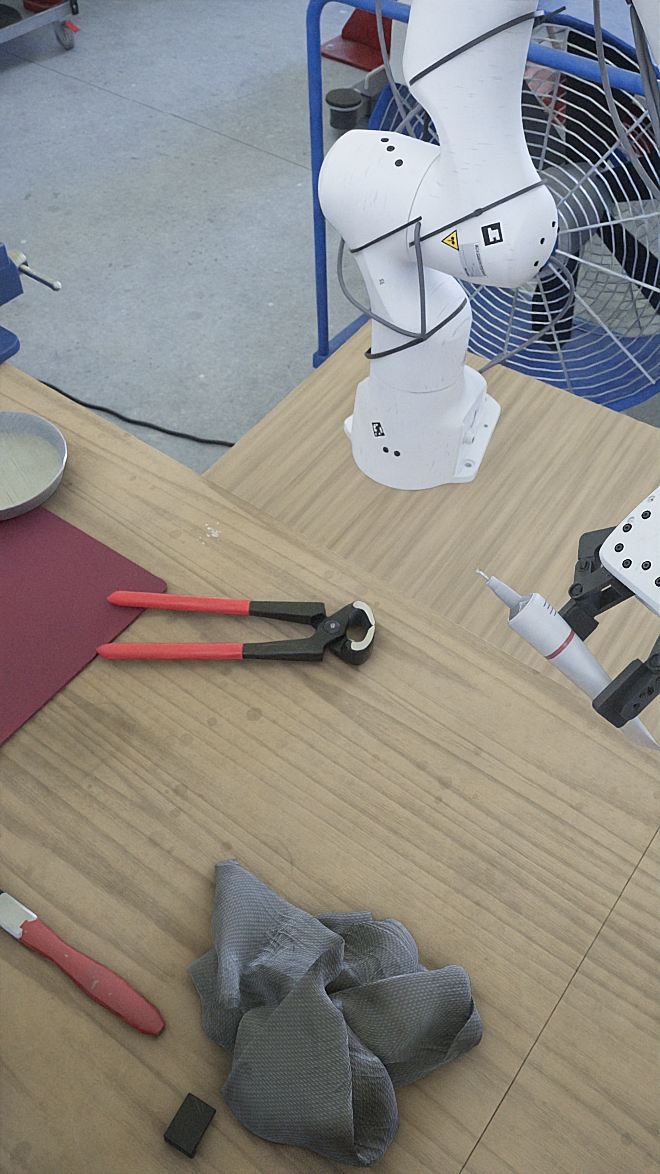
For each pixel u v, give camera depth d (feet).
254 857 2.428
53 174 10.109
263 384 7.975
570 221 5.899
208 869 2.406
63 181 10.021
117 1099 2.078
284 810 2.510
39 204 9.728
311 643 2.768
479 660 2.818
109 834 2.462
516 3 2.616
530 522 3.745
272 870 2.407
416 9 2.708
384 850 2.443
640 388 6.284
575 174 6.040
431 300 3.326
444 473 3.833
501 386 4.266
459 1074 2.116
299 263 9.109
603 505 3.808
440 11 2.640
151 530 3.129
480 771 2.588
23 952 2.272
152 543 3.094
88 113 10.988
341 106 10.280
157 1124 2.048
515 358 7.256
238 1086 2.015
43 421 3.285
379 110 6.126
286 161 10.340
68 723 2.668
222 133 10.722
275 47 12.179
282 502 3.799
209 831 2.471
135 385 7.948
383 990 2.079
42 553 3.043
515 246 2.907
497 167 2.846
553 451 4.003
